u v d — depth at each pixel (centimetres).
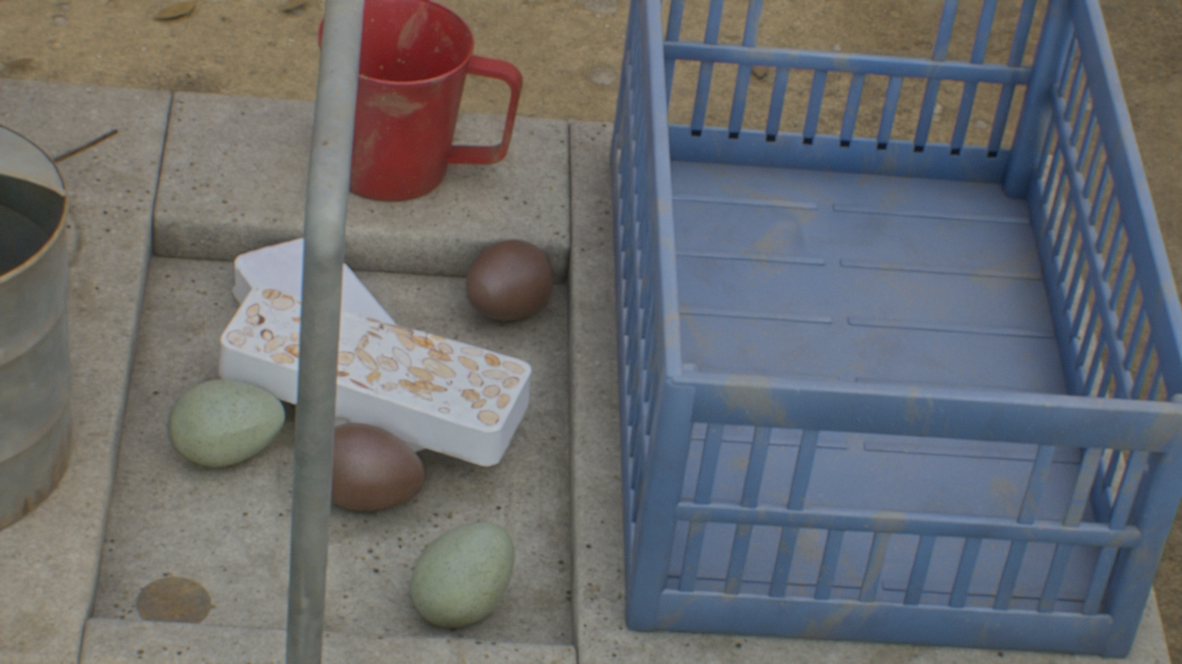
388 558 185.7
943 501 188.9
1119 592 176.0
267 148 211.2
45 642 171.7
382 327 193.5
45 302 170.4
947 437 166.6
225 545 185.0
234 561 184.0
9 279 165.3
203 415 186.6
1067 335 199.8
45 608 173.8
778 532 184.9
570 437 194.6
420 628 181.3
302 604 156.2
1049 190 208.8
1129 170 183.8
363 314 199.2
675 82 301.6
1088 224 195.4
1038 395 165.5
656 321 170.9
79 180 206.0
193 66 294.6
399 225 206.0
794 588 181.2
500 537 178.7
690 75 302.9
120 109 213.0
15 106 211.9
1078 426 166.2
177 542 184.8
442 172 209.2
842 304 203.5
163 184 206.7
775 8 314.7
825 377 197.0
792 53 207.7
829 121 299.0
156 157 209.1
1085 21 198.1
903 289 205.6
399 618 181.7
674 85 301.1
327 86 146.0
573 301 201.9
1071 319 199.6
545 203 209.8
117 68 293.0
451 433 187.8
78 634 172.6
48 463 178.9
